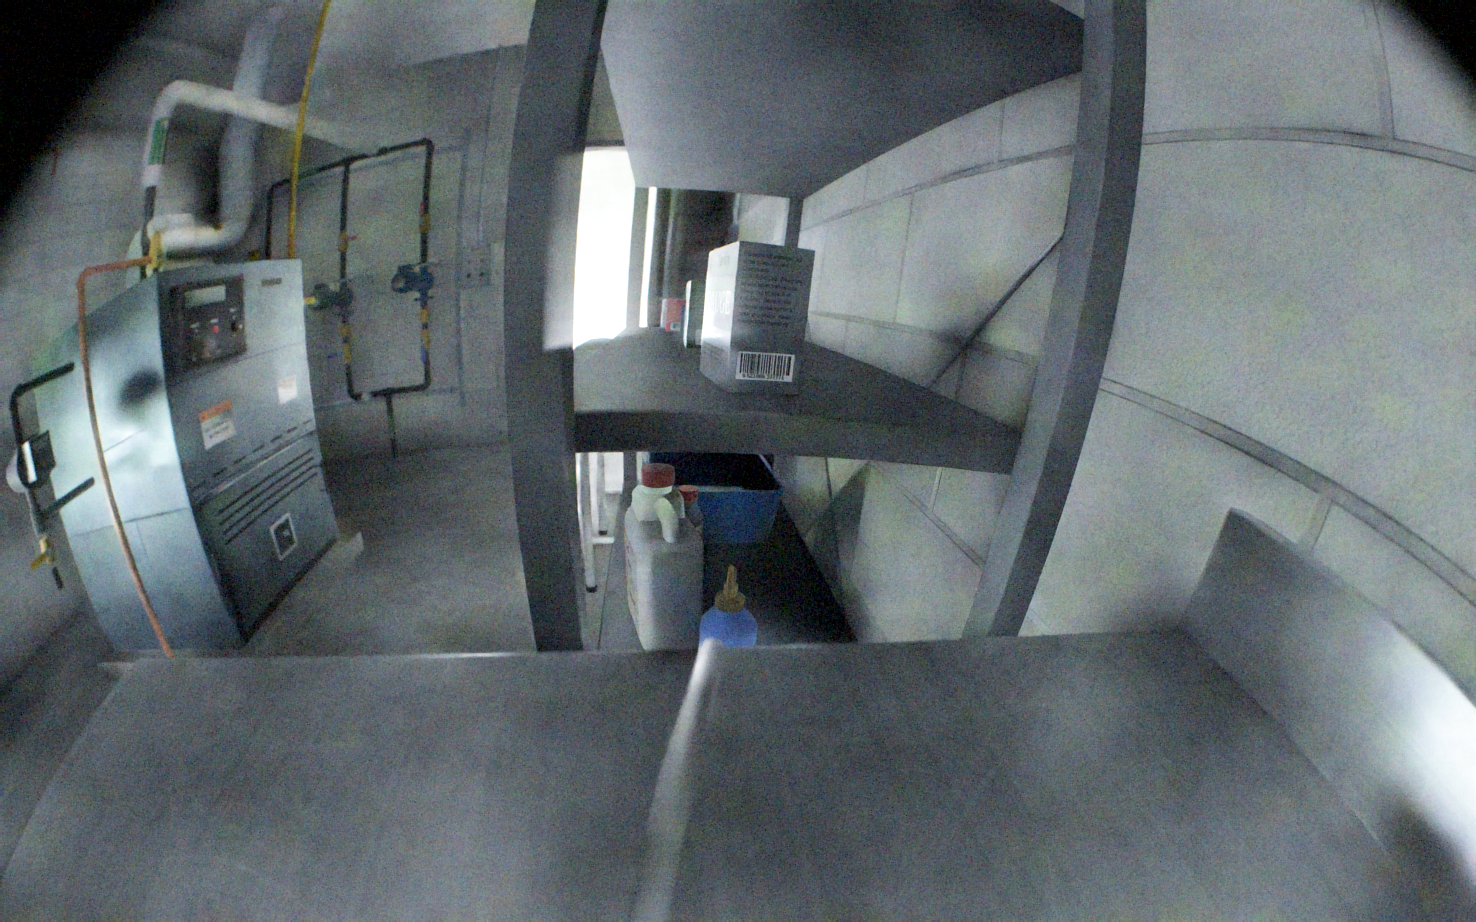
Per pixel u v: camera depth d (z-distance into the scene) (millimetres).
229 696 137
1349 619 153
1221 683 220
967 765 165
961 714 186
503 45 1734
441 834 120
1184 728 188
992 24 204
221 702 133
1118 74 183
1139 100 194
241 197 1031
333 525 1798
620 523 1116
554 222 215
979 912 120
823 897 123
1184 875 127
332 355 2513
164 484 844
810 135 558
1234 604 222
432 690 163
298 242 2088
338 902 94
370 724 145
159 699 122
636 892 99
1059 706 194
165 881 73
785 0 218
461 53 1681
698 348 694
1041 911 120
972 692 197
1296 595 183
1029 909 121
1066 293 301
